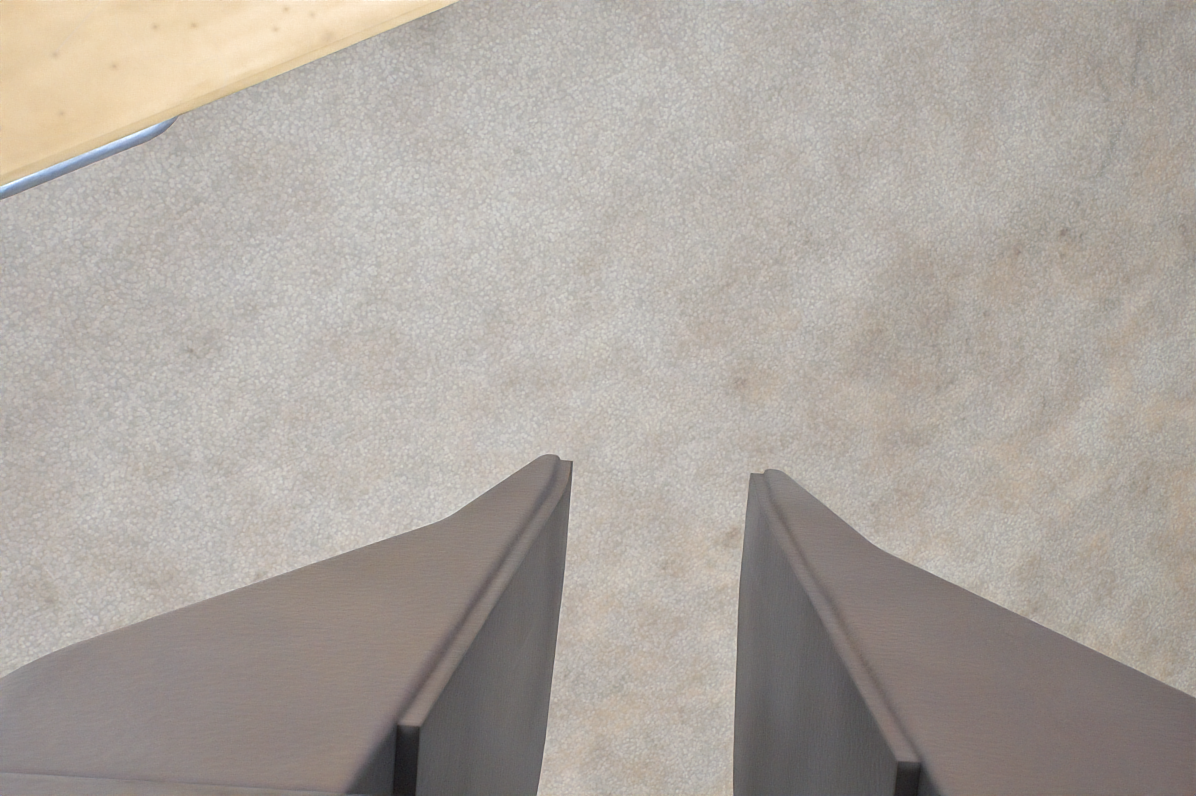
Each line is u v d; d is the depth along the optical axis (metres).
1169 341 1.518
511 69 1.176
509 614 0.111
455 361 1.218
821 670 0.104
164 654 0.090
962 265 1.395
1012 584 1.516
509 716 0.117
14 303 1.074
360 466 1.208
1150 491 1.559
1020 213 1.406
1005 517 1.491
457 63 1.158
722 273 1.296
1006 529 1.495
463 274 1.202
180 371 1.132
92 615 1.152
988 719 0.087
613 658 1.349
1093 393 1.496
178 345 1.127
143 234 1.097
